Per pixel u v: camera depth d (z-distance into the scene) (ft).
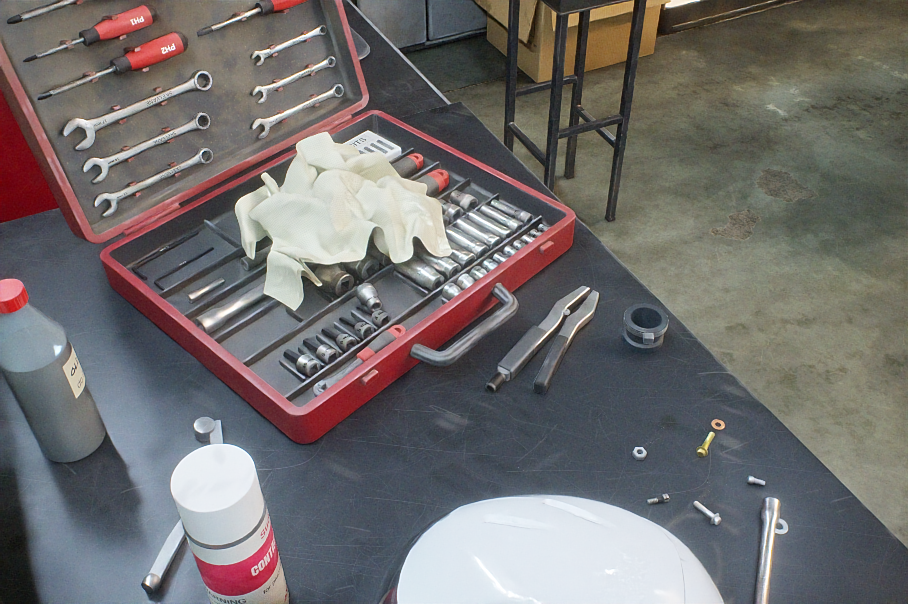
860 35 11.308
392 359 3.228
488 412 3.213
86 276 3.770
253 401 3.180
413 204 3.689
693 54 10.961
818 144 9.480
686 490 2.962
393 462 3.052
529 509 2.225
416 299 3.577
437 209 3.798
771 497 2.940
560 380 3.324
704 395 3.267
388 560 2.777
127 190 3.744
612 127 9.747
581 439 3.121
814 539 2.824
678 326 3.531
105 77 3.604
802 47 11.080
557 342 3.393
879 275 7.931
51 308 3.626
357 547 2.811
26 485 2.990
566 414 3.204
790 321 7.507
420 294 3.599
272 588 2.490
